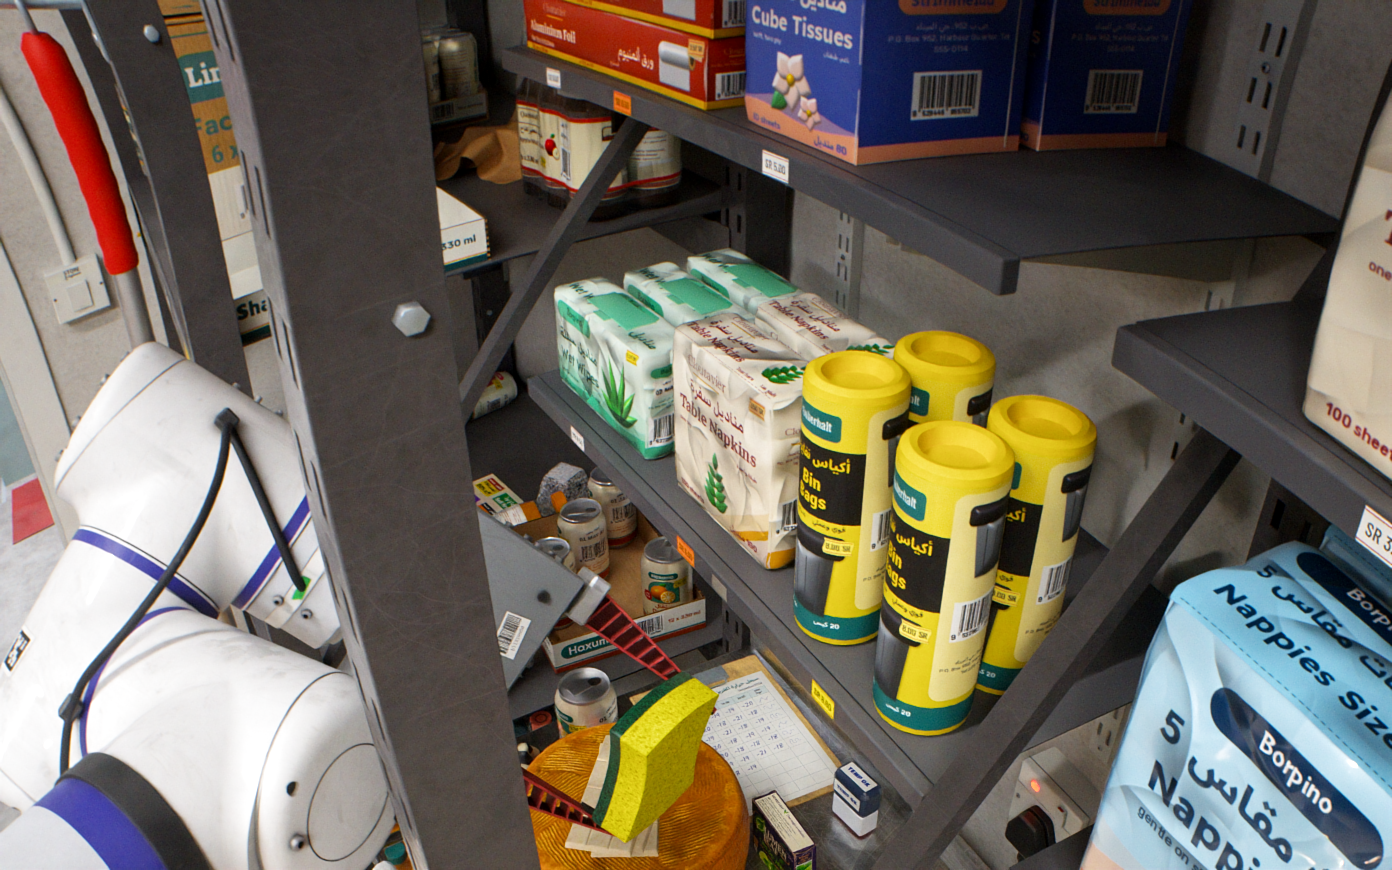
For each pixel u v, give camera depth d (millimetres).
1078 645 622
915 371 689
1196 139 629
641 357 878
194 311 822
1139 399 809
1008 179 536
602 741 1120
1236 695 477
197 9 854
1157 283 733
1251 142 582
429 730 406
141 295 796
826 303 845
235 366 885
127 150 1314
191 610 523
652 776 692
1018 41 513
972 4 483
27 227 1349
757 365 775
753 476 810
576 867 1028
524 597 645
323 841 485
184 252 777
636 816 710
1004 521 650
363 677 400
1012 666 763
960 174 536
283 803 453
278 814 453
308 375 287
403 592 359
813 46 506
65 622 501
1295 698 451
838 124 528
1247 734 480
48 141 1293
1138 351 417
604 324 914
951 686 728
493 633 391
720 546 884
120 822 411
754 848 1270
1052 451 633
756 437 782
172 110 690
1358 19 501
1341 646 470
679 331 813
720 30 568
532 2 732
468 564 366
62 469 501
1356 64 512
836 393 661
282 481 549
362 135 242
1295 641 470
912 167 539
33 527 3154
